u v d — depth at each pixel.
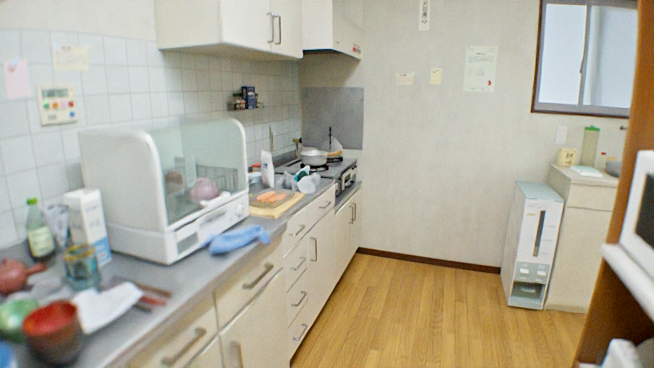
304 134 2.790
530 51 2.111
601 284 0.924
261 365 1.248
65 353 0.543
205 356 0.925
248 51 1.539
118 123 1.209
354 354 1.761
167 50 1.396
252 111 2.090
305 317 1.743
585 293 1.935
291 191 1.638
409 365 1.680
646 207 0.802
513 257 2.102
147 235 0.953
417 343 1.835
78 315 0.579
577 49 2.119
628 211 0.830
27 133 0.896
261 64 2.142
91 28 1.061
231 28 1.273
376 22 2.396
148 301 0.783
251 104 1.961
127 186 0.934
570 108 2.220
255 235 1.118
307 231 1.698
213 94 1.726
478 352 1.748
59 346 0.533
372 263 2.717
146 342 0.692
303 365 1.686
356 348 1.804
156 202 0.909
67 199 0.885
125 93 1.224
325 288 2.028
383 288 2.369
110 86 1.158
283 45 1.685
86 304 0.704
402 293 2.308
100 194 0.987
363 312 2.109
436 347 1.800
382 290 2.345
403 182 2.612
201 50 1.452
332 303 2.200
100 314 0.715
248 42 1.391
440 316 2.060
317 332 1.930
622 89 2.056
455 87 2.327
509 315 2.042
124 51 1.196
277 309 1.346
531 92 2.170
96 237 0.933
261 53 1.628
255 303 1.173
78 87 1.041
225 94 1.821
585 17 2.036
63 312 0.612
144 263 0.977
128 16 1.197
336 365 1.687
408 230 2.692
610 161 1.920
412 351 1.776
